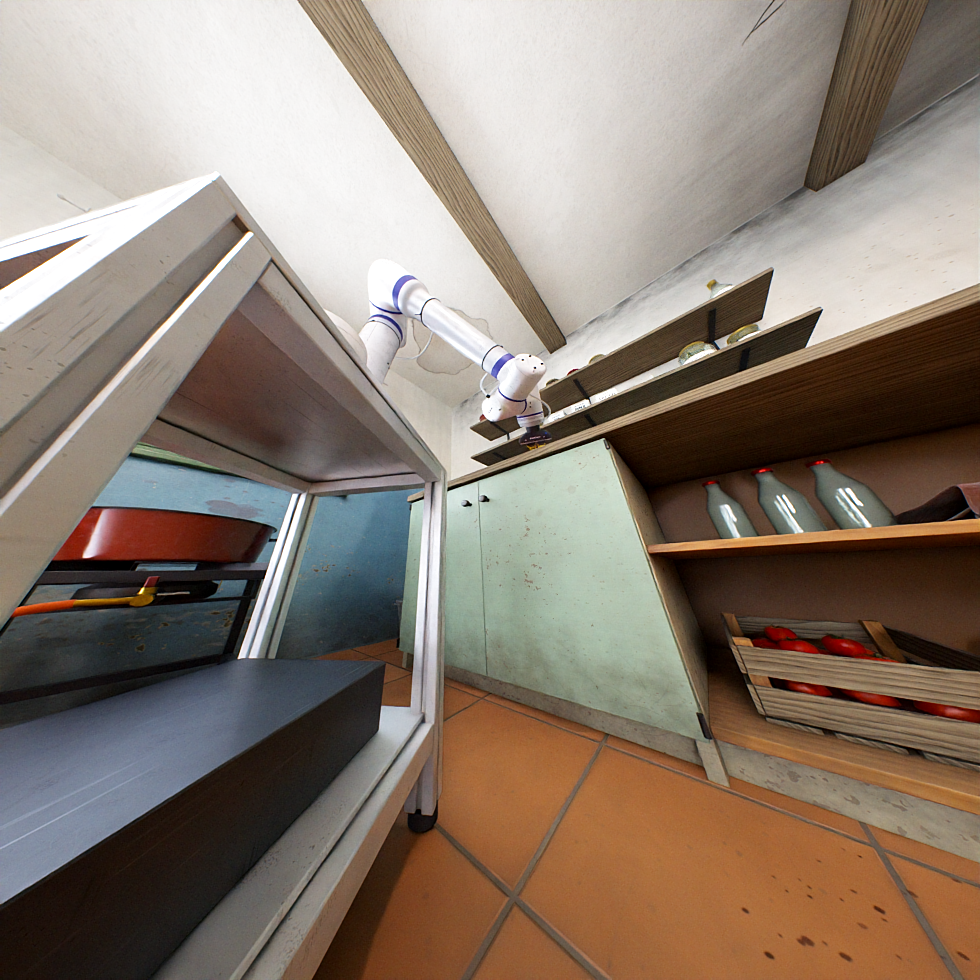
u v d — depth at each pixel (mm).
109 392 97
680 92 847
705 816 321
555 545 631
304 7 667
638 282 1403
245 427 378
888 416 587
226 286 145
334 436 409
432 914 236
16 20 711
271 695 262
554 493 680
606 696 469
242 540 596
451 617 780
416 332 1654
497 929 225
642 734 458
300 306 202
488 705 608
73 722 222
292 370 277
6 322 79
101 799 141
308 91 826
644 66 801
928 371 451
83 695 648
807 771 342
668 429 615
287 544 529
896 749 327
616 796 353
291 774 208
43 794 146
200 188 138
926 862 265
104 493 774
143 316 114
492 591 711
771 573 765
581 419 1211
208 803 156
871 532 355
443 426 2217
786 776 351
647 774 390
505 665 616
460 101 852
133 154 938
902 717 331
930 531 326
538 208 1107
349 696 282
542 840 298
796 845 285
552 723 528
